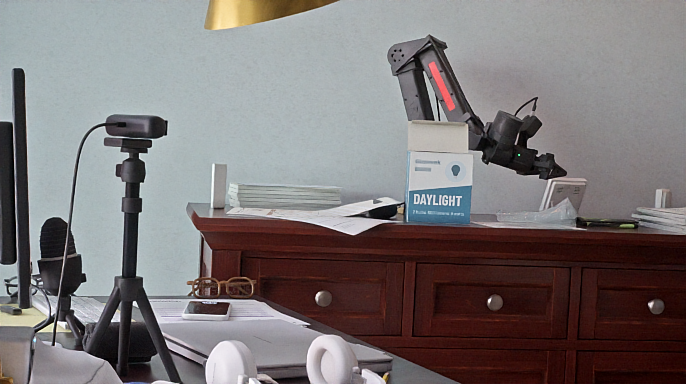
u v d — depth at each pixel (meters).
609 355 2.585
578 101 3.028
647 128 3.065
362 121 2.934
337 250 2.457
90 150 2.823
